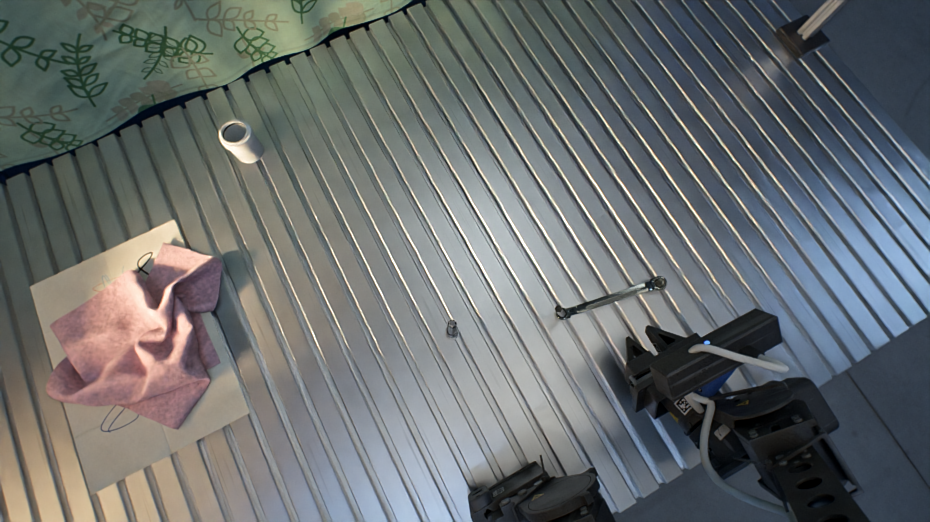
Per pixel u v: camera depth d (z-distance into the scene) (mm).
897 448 1328
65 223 660
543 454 581
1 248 648
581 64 738
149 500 563
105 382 564
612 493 570
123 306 624
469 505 555
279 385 601
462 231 660
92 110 655
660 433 601
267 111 710
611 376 608
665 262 651
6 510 566
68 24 550
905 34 1725
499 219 666
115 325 610
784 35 746
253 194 673
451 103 717
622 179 684
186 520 557
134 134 698
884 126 713
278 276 640
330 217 664
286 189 675
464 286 639
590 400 600
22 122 615
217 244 652
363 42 746
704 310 638
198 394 590
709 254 654
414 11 763
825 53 749
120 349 605
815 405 451
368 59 737
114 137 697
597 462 579
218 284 634
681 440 587
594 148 705
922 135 1608
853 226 668
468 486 571
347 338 618
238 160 687
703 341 432
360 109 726
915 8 1759
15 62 546
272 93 719
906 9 1757
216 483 577
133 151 690
